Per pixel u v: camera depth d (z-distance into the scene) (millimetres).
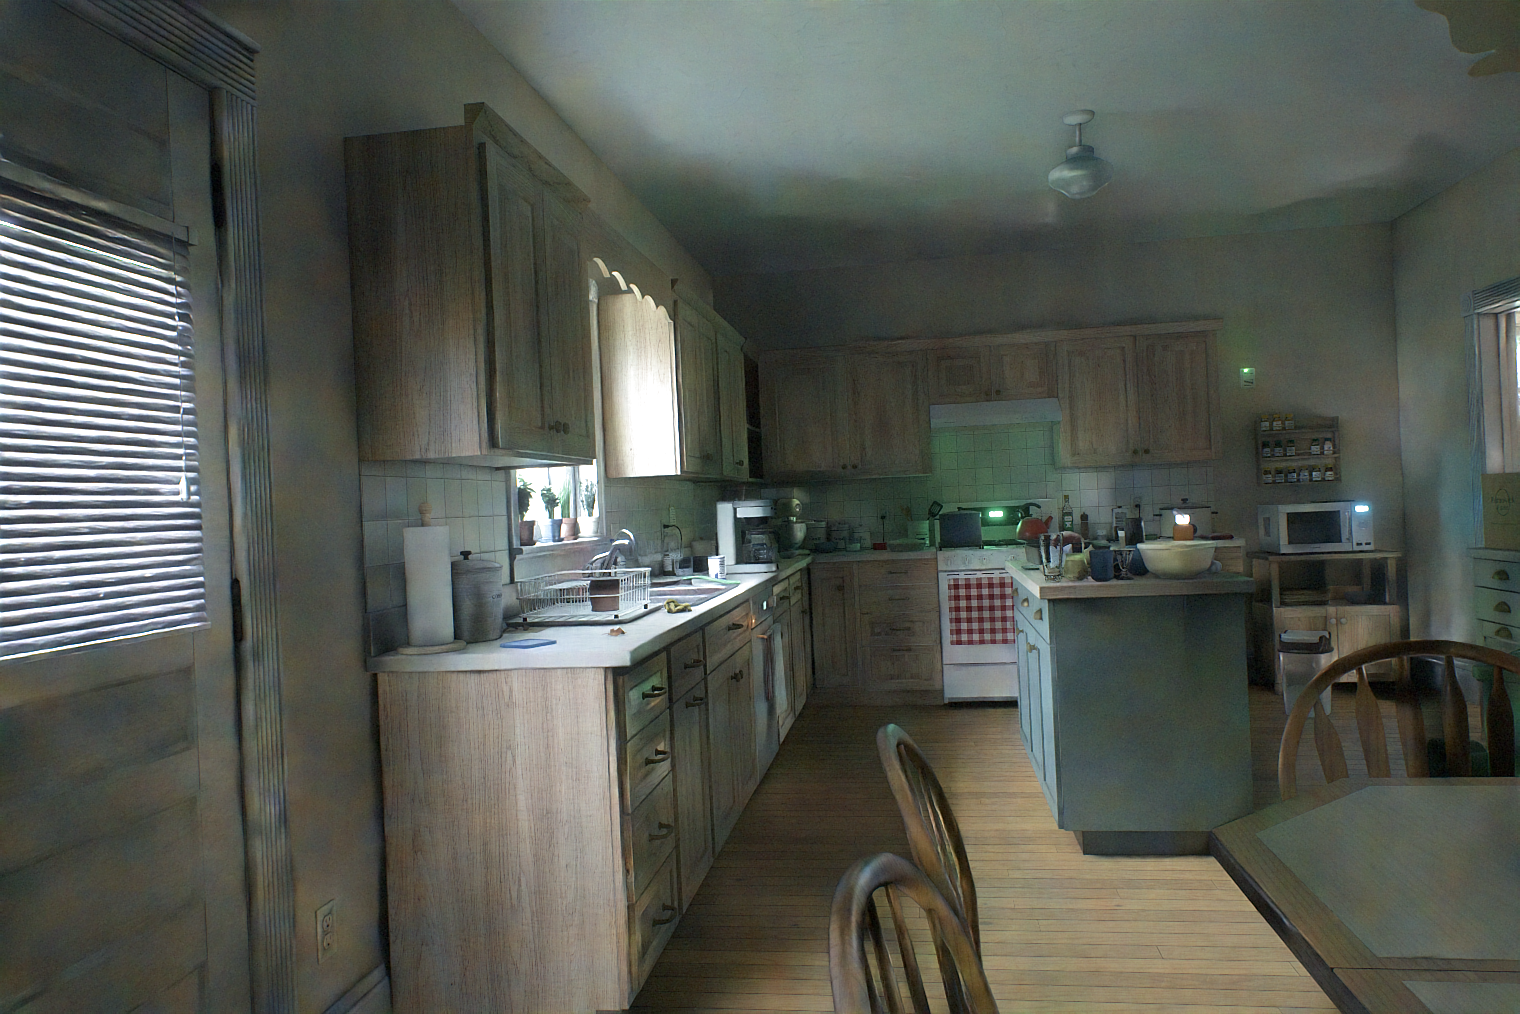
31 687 1552
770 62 3652
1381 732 1822
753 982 2721
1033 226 6061
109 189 1749
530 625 2964
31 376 1550
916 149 4631
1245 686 3450
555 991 2413
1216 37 3624
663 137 4334
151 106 1856
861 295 6836
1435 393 5903
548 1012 2416
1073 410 6326
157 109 1871
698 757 3145
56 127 1652
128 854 1728
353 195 2475
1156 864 3438
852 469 6523
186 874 1862
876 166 4839
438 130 2442
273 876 2064
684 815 2952
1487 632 4278
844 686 6347
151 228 1794
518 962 2426
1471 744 4223
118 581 1696
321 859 2258
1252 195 5632
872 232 6023
